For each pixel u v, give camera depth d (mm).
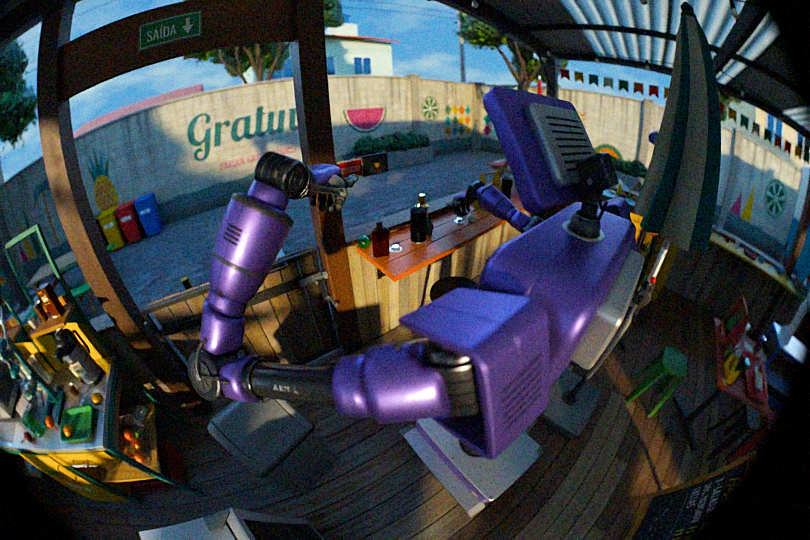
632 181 4772
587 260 337
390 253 1461
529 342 249
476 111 9261
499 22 1664
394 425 1312
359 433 1266
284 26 915
